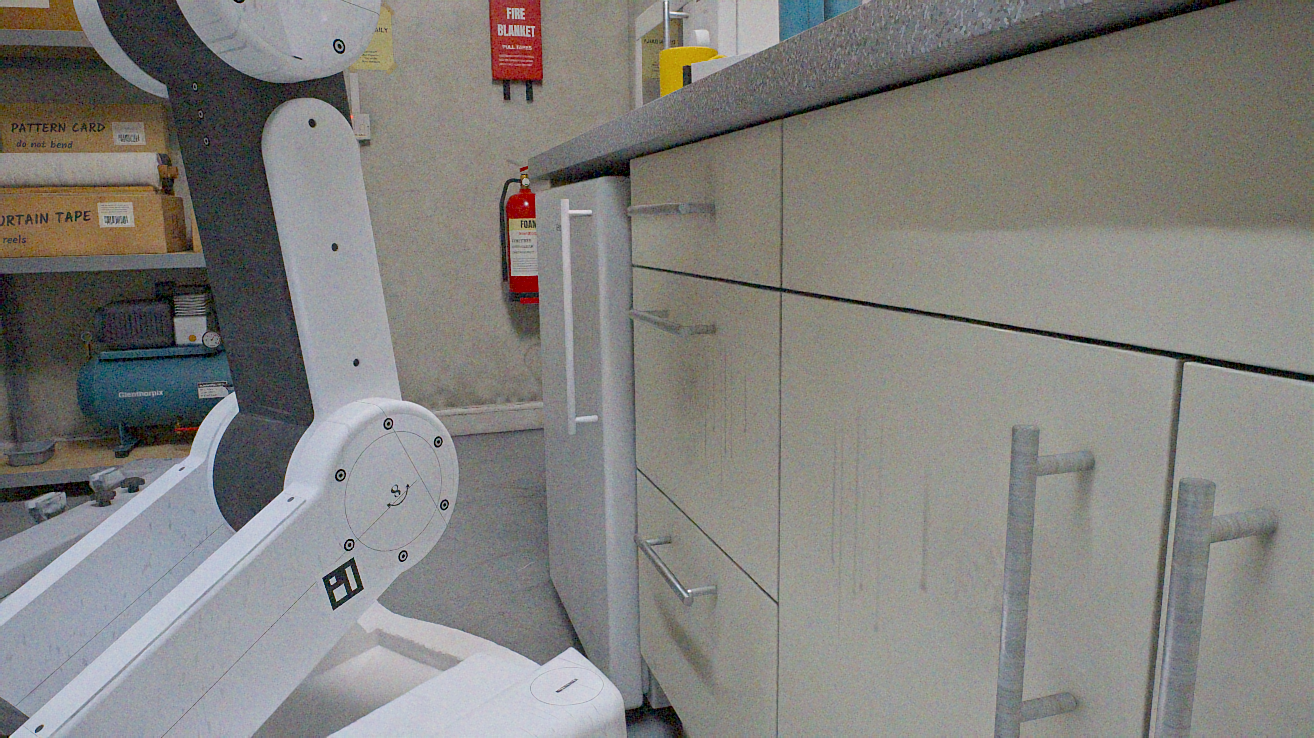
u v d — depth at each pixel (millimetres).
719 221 872
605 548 1300
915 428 563
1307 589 320
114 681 571
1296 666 326
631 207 1023
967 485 515
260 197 679
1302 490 320
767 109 692
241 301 733
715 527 942
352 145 728
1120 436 402
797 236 708
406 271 3134
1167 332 373
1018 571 414
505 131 3158
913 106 542
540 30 3101
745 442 844
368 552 734
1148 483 388
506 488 2614
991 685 504
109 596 719
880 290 593
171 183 2690
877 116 582
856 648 657
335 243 724
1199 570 320
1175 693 329
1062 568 443
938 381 536
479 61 3094
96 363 2606
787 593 772
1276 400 328
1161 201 372
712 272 900
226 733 639
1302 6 308
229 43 618
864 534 635
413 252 3131
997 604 495
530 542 2169
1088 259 413
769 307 770
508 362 3295
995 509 491
